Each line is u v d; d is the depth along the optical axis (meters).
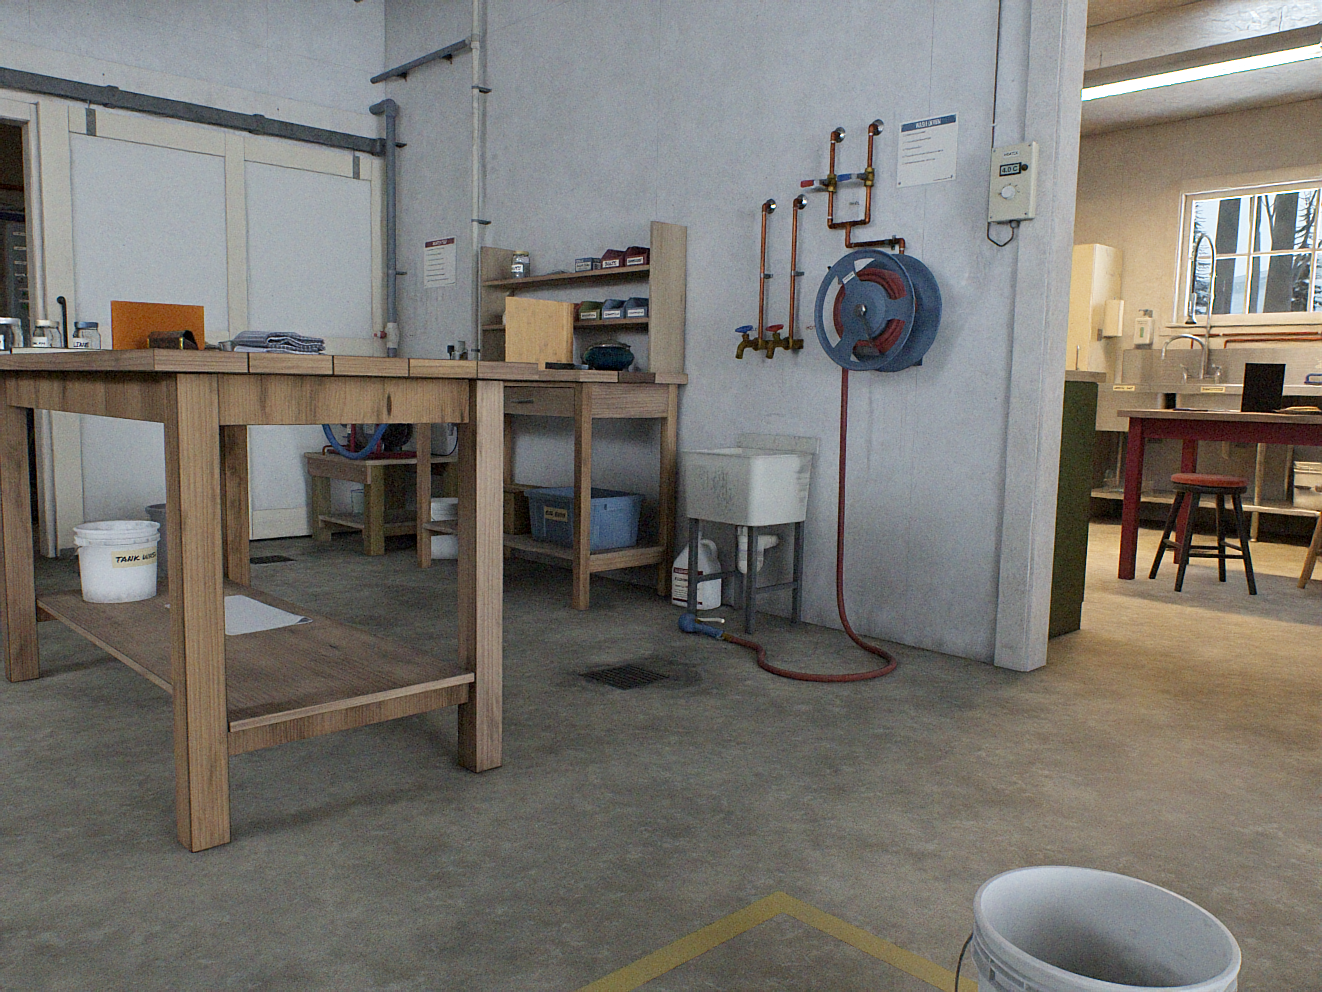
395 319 5.472
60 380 2.280
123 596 2.731
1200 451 6.690
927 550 3.285
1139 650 3.349
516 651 3.178
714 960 1.482
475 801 2.030
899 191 3.277
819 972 1.456
